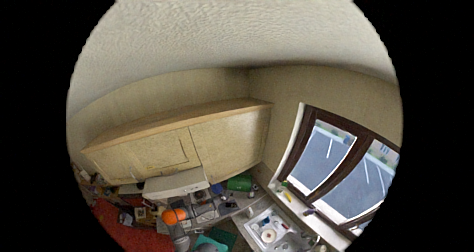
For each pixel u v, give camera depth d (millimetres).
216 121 486
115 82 171
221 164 649
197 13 72
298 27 89
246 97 880
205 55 322
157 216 408
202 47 233
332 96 262
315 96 353
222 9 72
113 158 190
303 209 485
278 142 693
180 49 205
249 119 602
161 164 399
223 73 697
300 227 358
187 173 475
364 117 116
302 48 177
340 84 204
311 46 143
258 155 867
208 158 554
